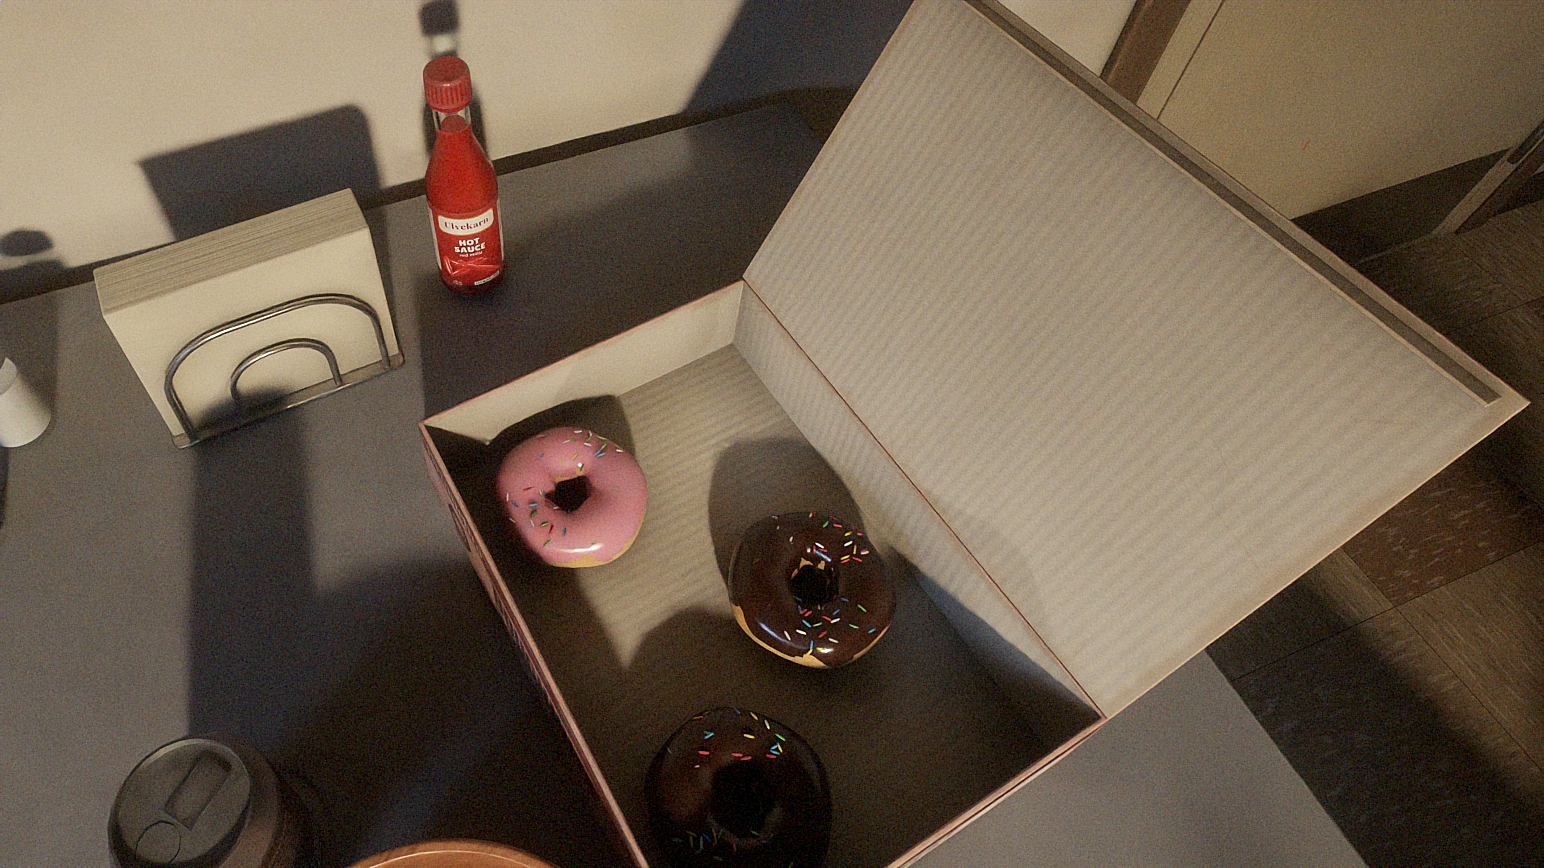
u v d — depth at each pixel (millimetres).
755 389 666
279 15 664
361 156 775
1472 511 1421
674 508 612
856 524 606
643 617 570
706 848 467
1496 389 357
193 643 563
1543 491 1441
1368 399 386
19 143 665
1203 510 435
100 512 613
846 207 575
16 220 707
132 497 620
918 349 543
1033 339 491
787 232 611
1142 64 1036
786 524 571
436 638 565
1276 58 1128
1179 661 446
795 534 567
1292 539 409
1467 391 349
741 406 658
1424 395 373
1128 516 460
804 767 489
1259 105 1190
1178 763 524
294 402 658
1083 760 525
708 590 580
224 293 574
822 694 543
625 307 713
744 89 871
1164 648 451
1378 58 1210
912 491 553
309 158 759
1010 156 495
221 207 763
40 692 546
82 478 628
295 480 627
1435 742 1227
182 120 696
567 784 518
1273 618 1324
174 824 400
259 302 591
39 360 684
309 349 639
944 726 533
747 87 871
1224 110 1170
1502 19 1249
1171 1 976
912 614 571
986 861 496
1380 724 1240
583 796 514
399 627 569
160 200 738
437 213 657
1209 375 430
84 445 642
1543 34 1319
